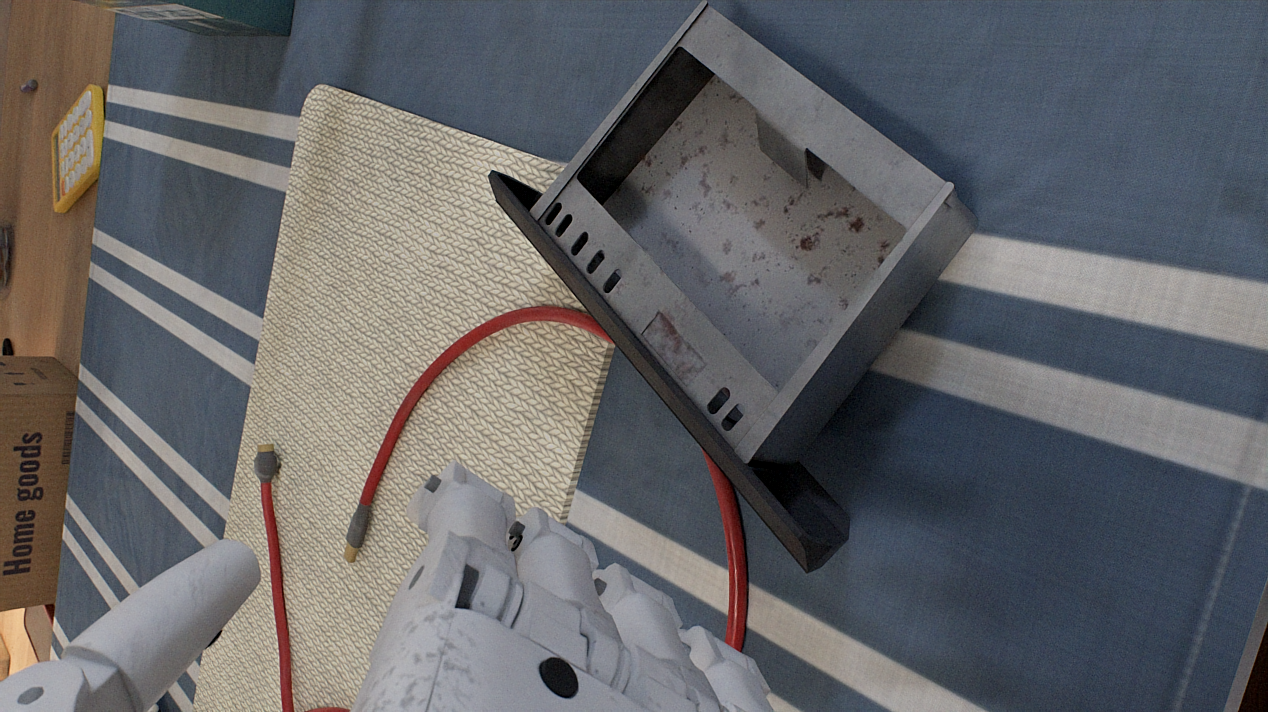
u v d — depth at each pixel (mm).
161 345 670
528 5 381
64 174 995
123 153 739
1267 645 867
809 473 276
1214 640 206
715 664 172
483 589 127
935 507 252
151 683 125
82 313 979
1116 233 222
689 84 302
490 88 398
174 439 648
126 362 723
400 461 434
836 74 277
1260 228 201
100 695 119
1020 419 237
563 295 356
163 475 662
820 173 275
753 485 240
